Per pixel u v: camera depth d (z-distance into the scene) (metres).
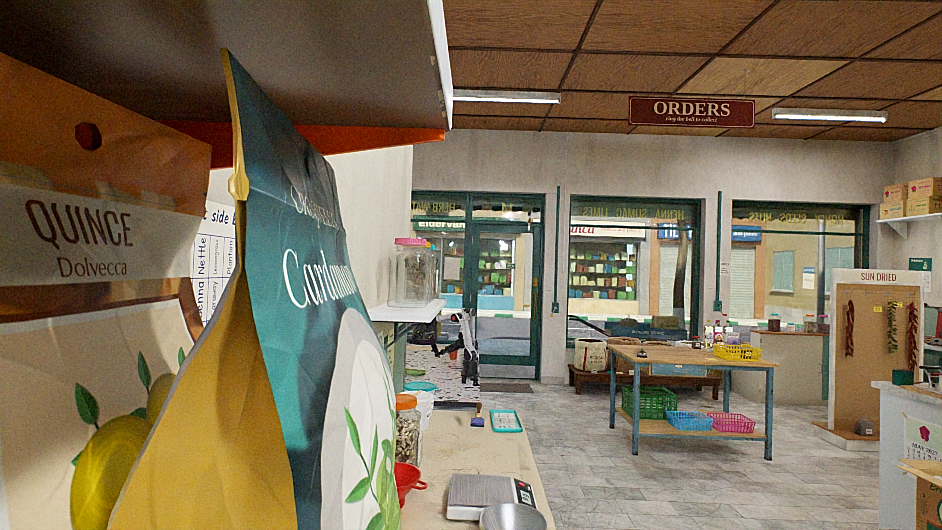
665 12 3.352
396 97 0.234
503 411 2.042
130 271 0.203
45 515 0.142
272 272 0.131
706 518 2.864
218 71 0.210
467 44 3.929
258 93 0.146
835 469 3.679
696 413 4.392
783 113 5.133
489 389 5.758
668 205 6.580
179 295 0.244
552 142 6.269
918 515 1.936
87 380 0.163
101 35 0.179
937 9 3.206
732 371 6.119
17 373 0.138
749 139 6.242
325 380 0.147
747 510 2.980
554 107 5.358
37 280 0.154
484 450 1.616
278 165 0.150
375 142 0.283
